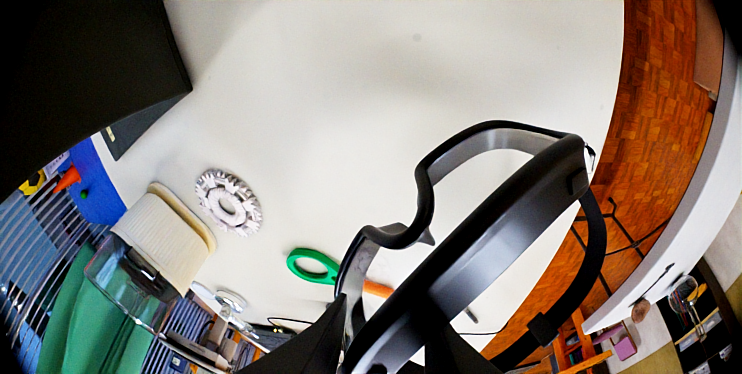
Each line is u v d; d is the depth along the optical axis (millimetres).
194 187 237
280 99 171
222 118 183
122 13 63
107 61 61
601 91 128
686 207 189
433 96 161
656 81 503
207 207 242
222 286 392
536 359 3355
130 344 650
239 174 219
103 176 638
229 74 158
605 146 806
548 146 67
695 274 608
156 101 111
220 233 283
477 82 150
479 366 54
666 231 252
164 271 199
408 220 234
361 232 123
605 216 875
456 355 61
